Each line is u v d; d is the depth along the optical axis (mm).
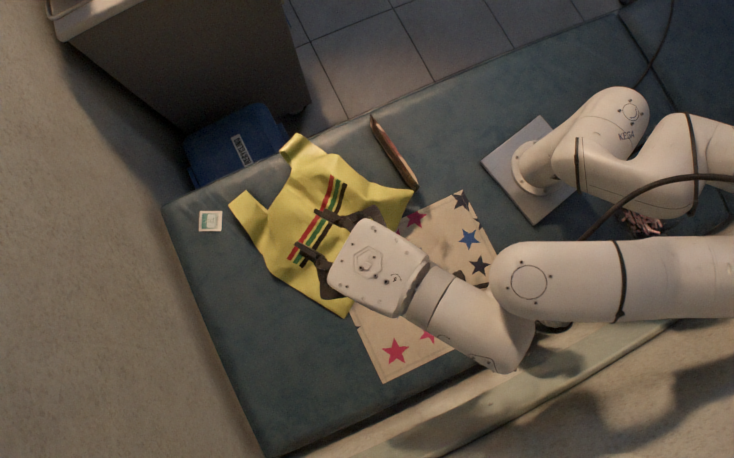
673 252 331
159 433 525
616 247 319
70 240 530
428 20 1644
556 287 326
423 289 422
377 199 755
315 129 1570
